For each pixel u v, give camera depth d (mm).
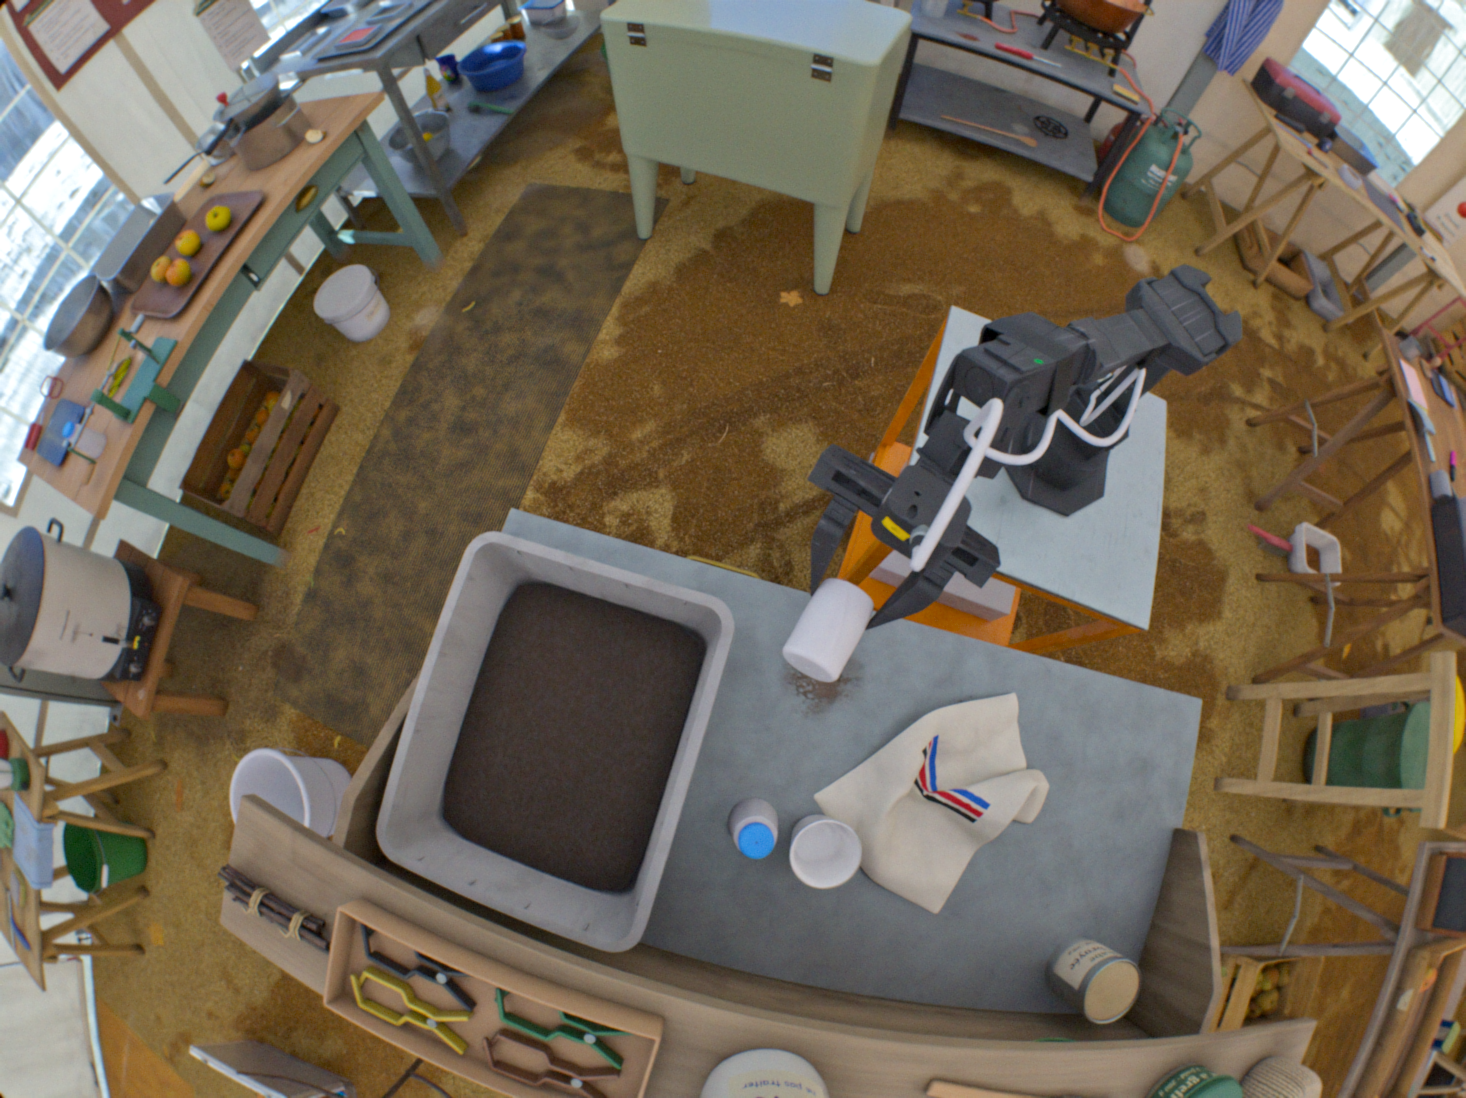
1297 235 2088
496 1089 272
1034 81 2084
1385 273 1863
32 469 810
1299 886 991
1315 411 1811
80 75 560
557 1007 295
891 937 610
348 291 1602
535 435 1663
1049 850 639
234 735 1371
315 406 1567
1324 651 1204
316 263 1893
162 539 1542
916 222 1953
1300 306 2001
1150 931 594
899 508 297
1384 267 1838
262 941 312
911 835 645
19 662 688
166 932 1142
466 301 1811
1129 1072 295
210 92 1061
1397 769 961
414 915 332
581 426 1673
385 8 1174
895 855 628
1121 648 1514
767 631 716
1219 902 1279
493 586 651
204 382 1577
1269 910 1255
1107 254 1968
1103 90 1499
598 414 1685
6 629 673
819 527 406
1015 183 2064
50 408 861
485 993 316
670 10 1058
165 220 948
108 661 950
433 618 1504
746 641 712
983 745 674
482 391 1705
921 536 281
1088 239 1987
